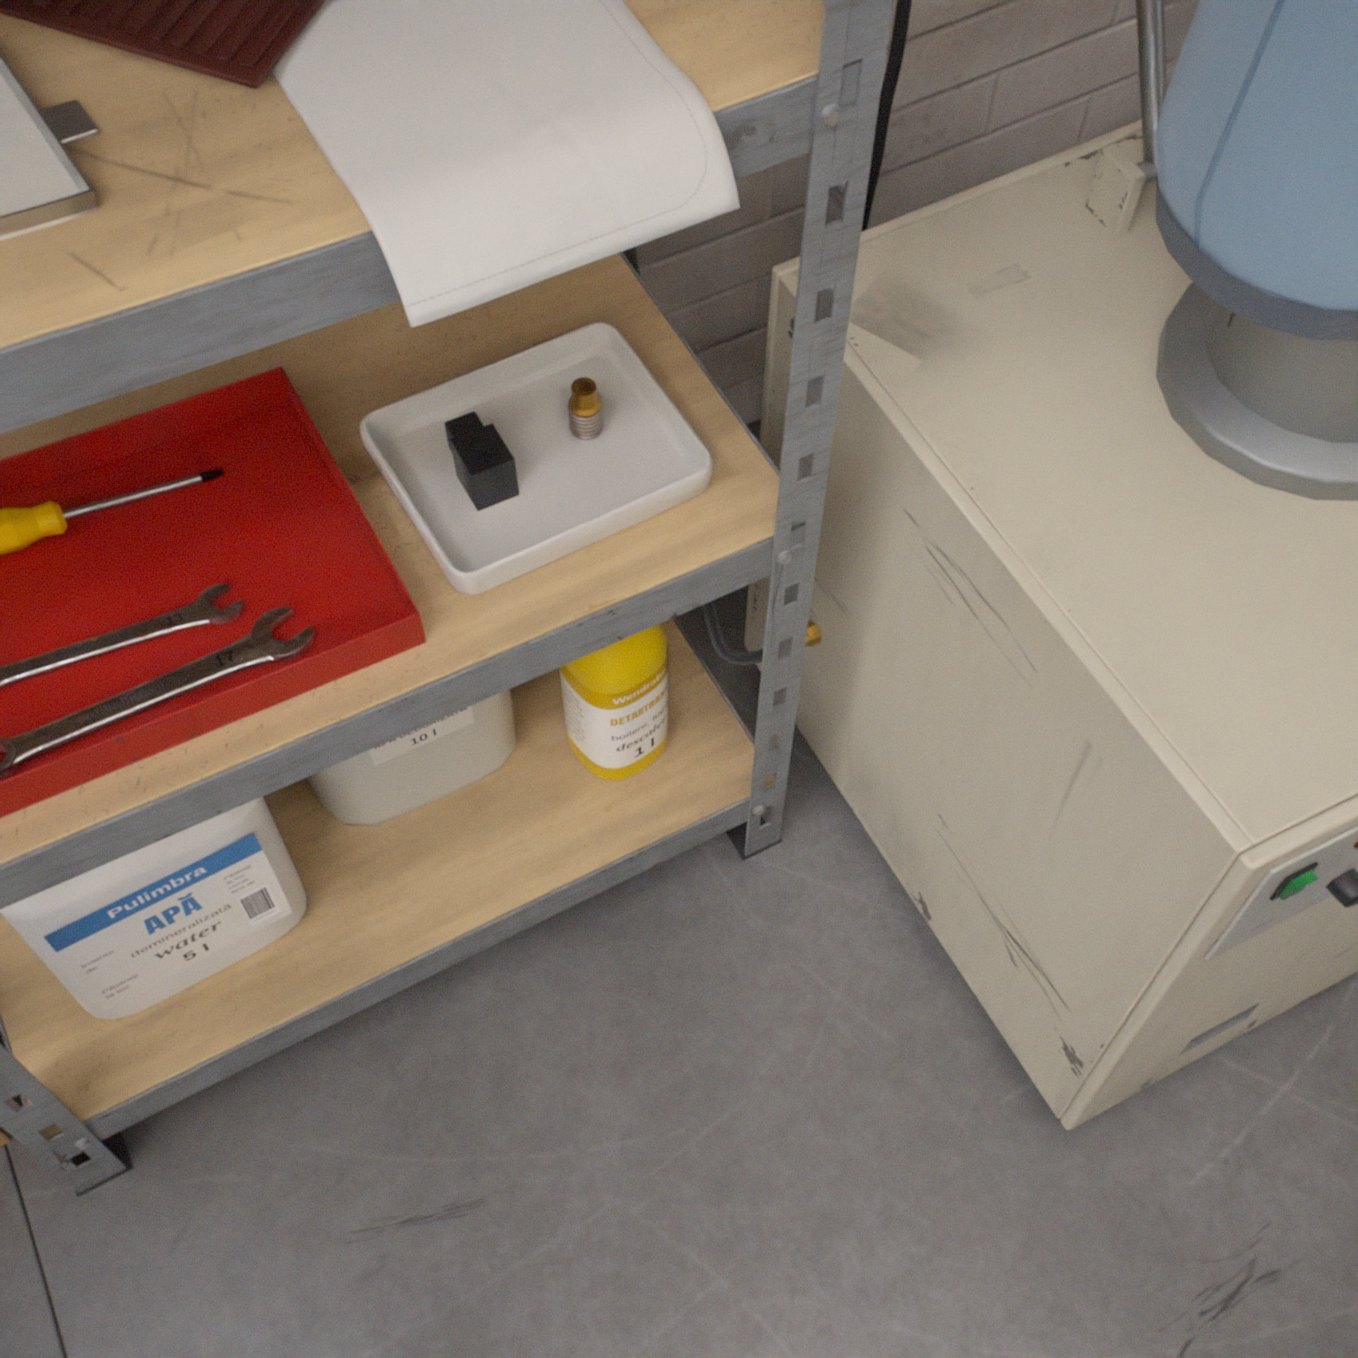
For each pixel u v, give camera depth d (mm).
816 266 915
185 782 1017
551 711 1511
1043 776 1150
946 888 1417
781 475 1065
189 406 1145
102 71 795
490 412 1180
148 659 1063
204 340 746
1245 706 1014
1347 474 1087
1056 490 1104
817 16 832
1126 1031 1204
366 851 1431
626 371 1201
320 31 814
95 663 1061
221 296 731
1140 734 1004
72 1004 1355
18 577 1096
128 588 1093
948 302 1198
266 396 1172
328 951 1381
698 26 826
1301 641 1041
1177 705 1014
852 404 1183
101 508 1114
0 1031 1346
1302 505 1100
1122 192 1204
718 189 794
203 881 1244
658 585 1106
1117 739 1032
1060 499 1100
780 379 1286
